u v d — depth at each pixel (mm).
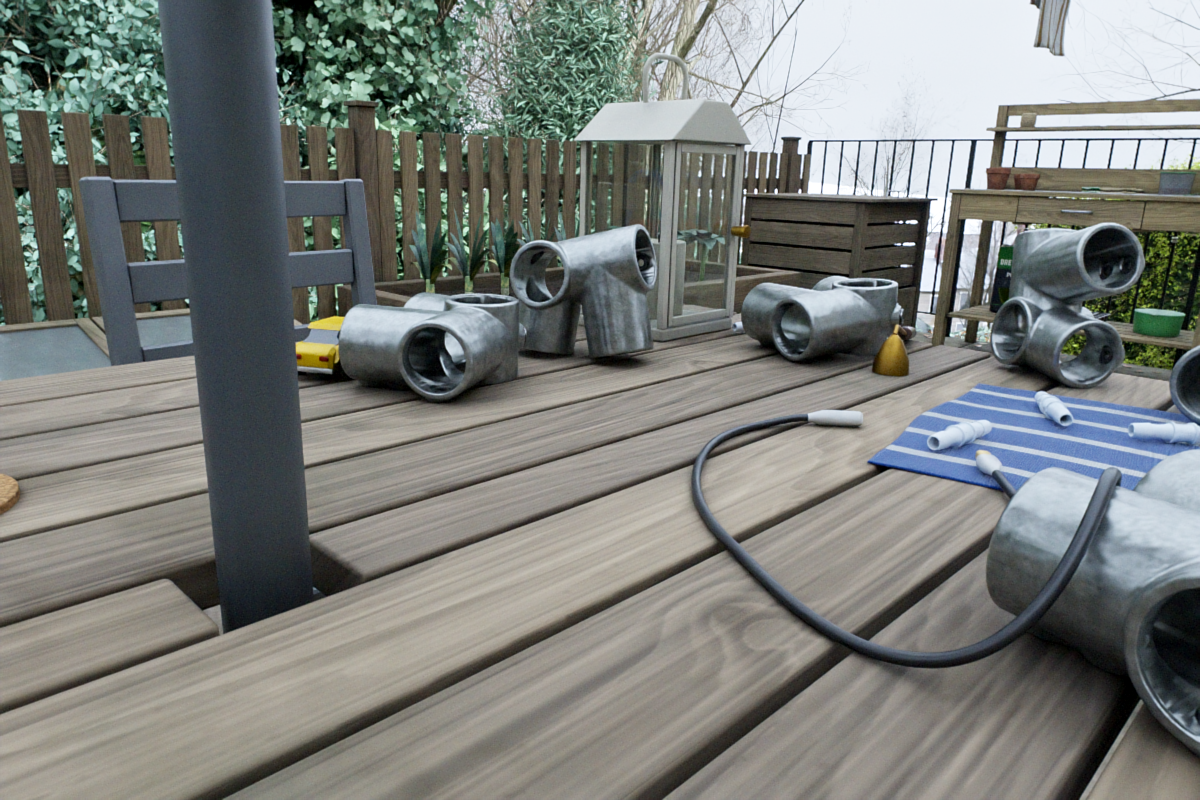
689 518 428
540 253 801
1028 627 277
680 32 8385
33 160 2462
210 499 338
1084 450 550
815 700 282
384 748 254
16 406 590
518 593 348
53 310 2576
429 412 600
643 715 272
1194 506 322
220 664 294
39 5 4722
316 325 690
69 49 4676
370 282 1400
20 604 330
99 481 457
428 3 6835
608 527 415
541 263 812
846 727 269
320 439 536
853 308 777
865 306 784
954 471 502
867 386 706
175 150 302
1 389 632
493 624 324
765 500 454
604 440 550
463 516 424
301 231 3086
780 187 5227
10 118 4266
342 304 3185
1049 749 261
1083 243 690
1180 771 253
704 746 262
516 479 476
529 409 615
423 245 3114
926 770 250
